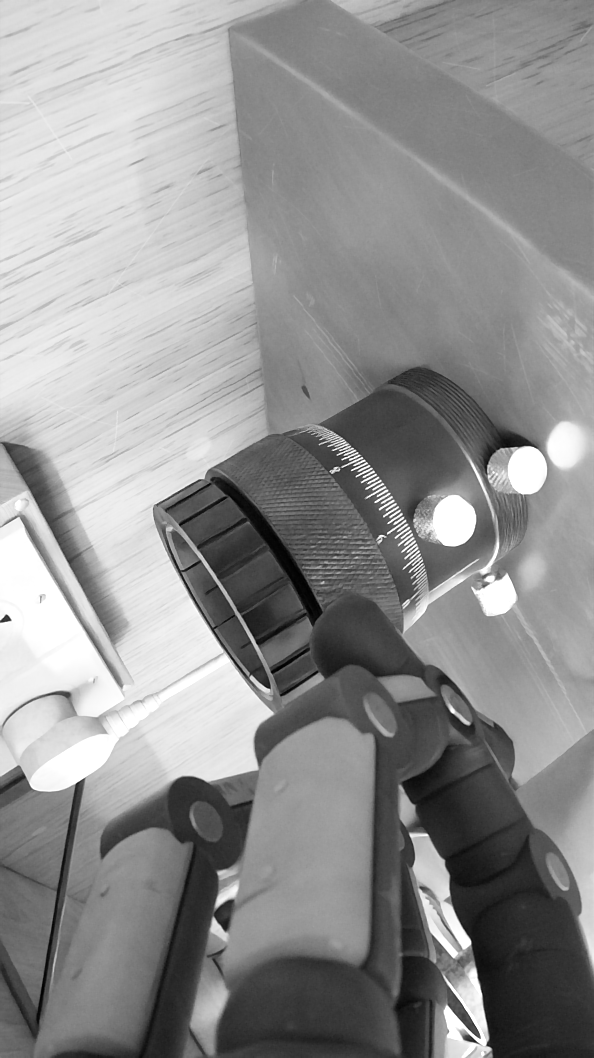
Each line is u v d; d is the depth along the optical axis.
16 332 0.267
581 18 0.243
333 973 0.080
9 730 0.370
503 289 0.188
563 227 0.175
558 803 0.212
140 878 0.120
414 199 0.198
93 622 0.376
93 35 0.207
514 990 0.121
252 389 0.367
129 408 0.329
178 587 0.456
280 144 0.238
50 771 0.361
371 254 0.229
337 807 0.100
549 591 0.242
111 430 0.332
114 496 0.364
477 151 0.189
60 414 0.308
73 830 0.500
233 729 0.678
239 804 0.147
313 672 0.211
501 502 0.223
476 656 0.316
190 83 0.236
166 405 0.341
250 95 0.237
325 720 0.116
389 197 0.206
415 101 0.201
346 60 0.213
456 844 0.142
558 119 0.213
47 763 0.359
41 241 0.247
